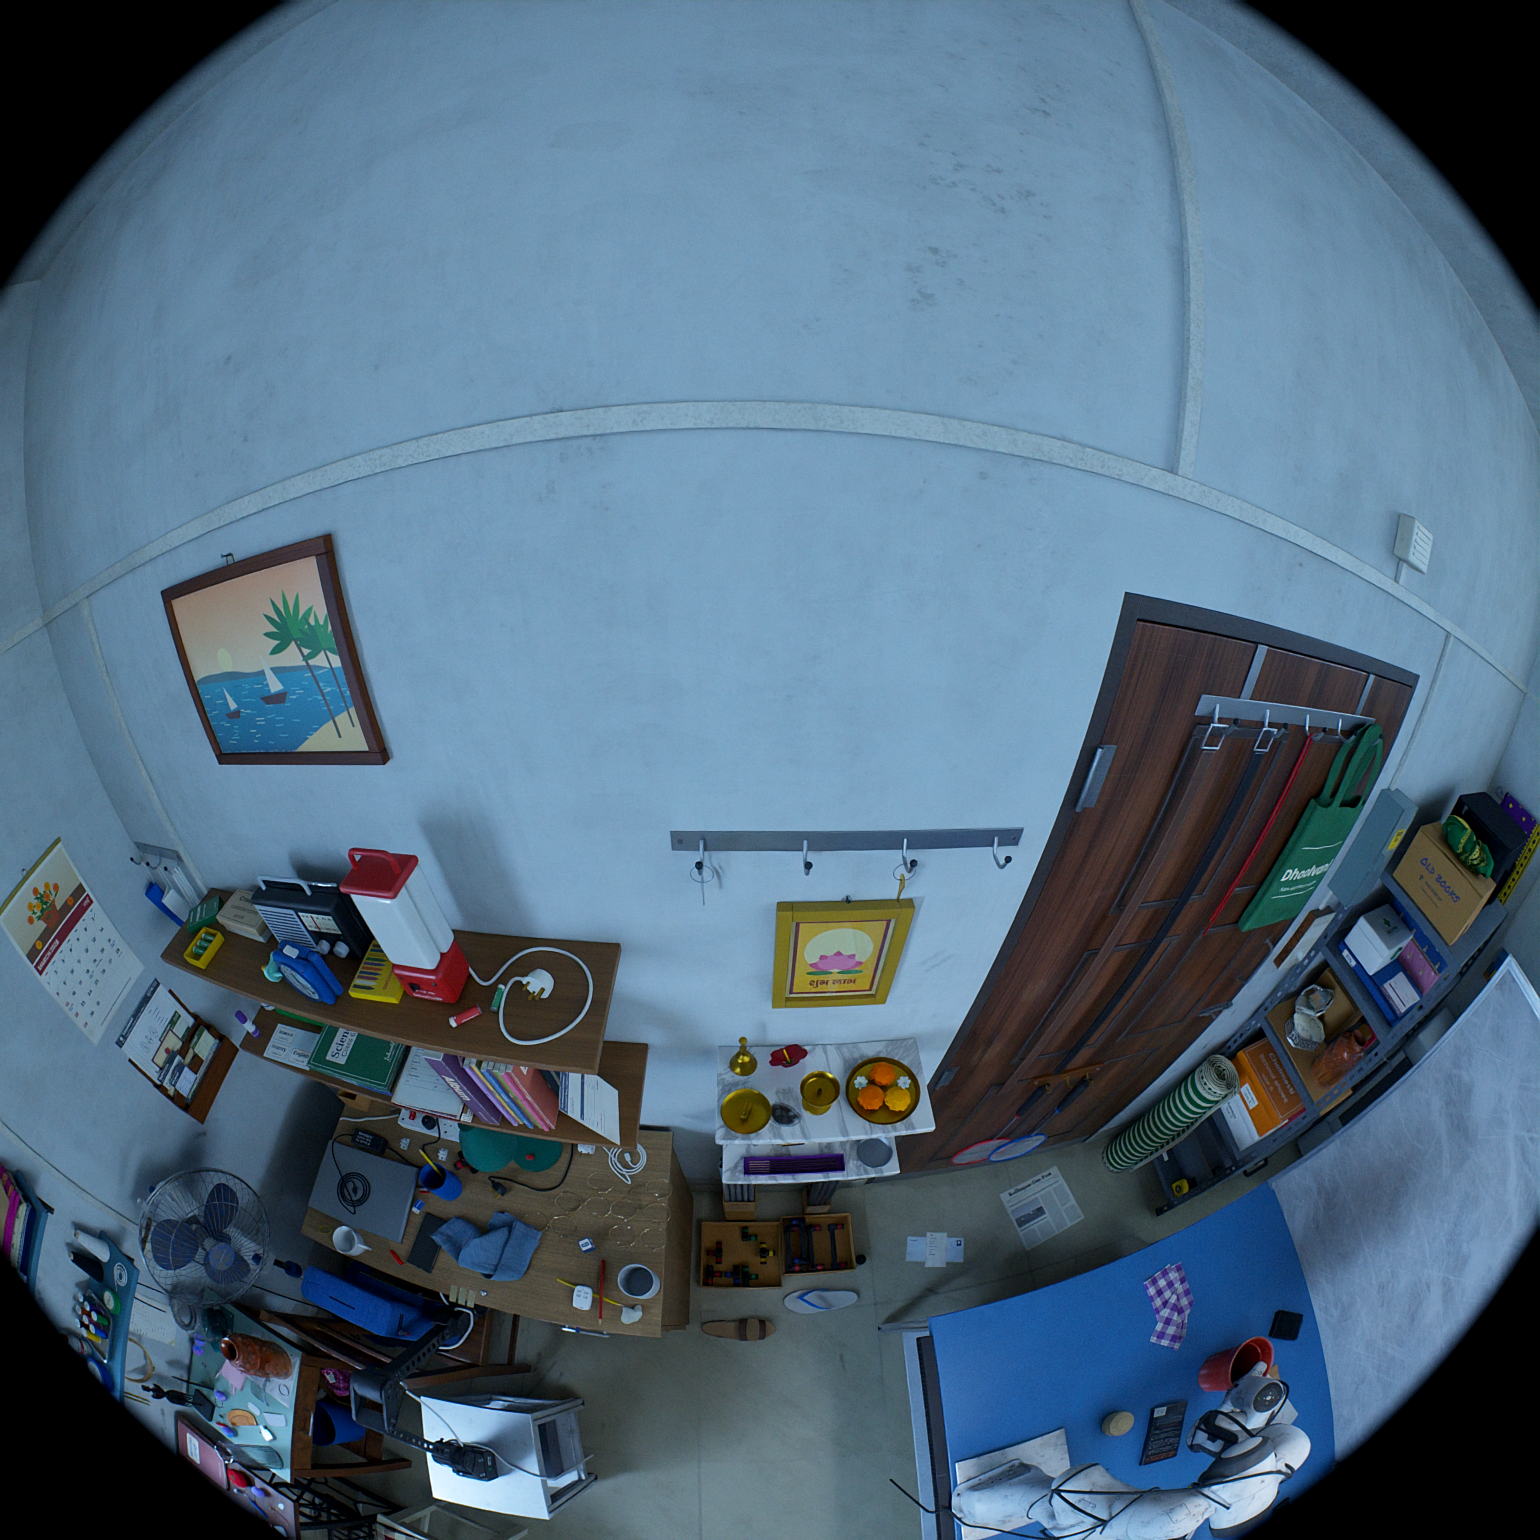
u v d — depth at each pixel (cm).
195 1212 44.1
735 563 49.4
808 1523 45.9
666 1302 88.0
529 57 16.2
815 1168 97.7
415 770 61.0
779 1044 95.9
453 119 19.8
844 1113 83.5
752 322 37.1
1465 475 28.0
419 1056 81.5
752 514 46.9
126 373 22.8
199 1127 69.5
